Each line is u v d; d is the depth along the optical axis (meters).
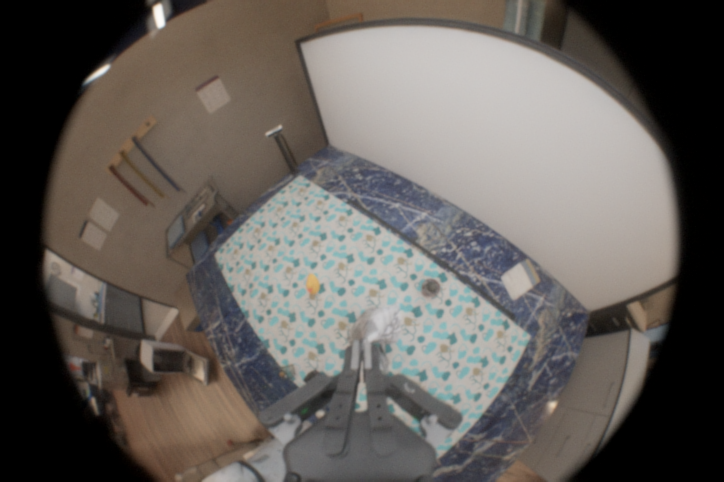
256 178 1.728
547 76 0.161
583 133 0.179
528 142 0.339
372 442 0.054
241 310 0.664
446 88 0.401
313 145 2.013
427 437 0.060
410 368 0.501
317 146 2.066
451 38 0.250
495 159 0.472
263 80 1.079
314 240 0.782
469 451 0.287
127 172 0.602
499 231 0.671
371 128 0.774
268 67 1.012
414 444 0.054
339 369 0.527
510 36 0.141
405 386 0.096
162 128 0.693
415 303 0.606
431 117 0.529
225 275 0.757
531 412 0.295
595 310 0.355
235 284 0.727
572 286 0.455
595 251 0.301
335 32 0.401
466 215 0.746
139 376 0.834
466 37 0.223
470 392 0.418
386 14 0.689
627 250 0.168
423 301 0.605
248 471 0.134
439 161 0.663
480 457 0.256
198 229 1.474
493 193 0.573
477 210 0.696
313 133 1.894
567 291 0.486
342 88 0.660
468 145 0.513
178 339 1.420
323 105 0.838
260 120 1.346
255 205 0.953
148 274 1.113
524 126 0.316
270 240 0.815
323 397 0.102
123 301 1.266
